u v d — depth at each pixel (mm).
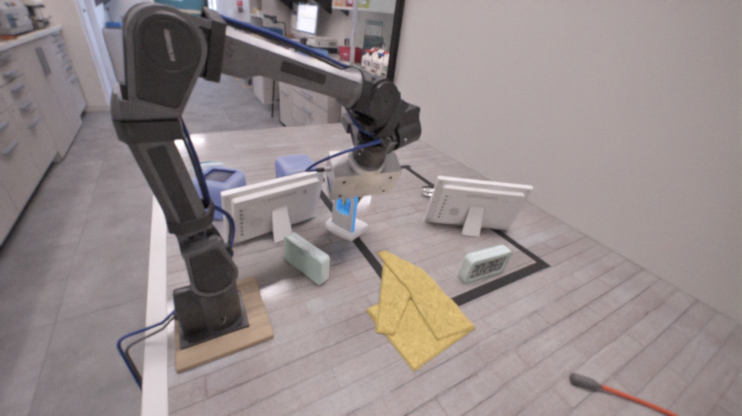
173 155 324
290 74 355
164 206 346
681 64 605
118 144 2922
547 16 809
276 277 599
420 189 964
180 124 302
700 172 609
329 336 500
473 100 1072
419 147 1283
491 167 1056
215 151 1072
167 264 602
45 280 1505
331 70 384
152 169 317
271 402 409
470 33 1031
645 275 701
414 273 623
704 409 447
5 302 1380
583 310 595
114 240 1793
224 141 1156
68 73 3129
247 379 431
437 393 438
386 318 531
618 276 690
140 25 245
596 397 451
